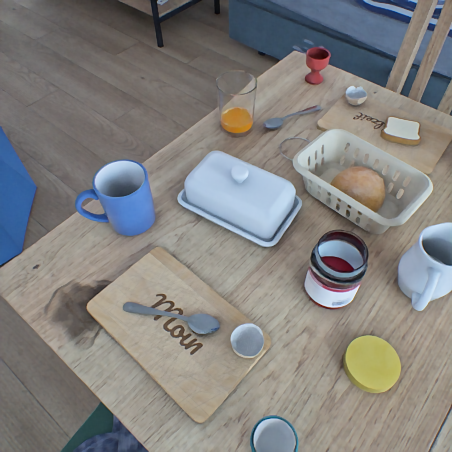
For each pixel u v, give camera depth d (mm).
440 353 541
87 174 1773
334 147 721
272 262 627
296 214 682
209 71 2227
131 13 2617
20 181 1613
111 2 2707
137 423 493
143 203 613
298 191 712
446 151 769
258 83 901
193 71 2229
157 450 476
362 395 511
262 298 591
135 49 2365
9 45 2399
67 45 2395
